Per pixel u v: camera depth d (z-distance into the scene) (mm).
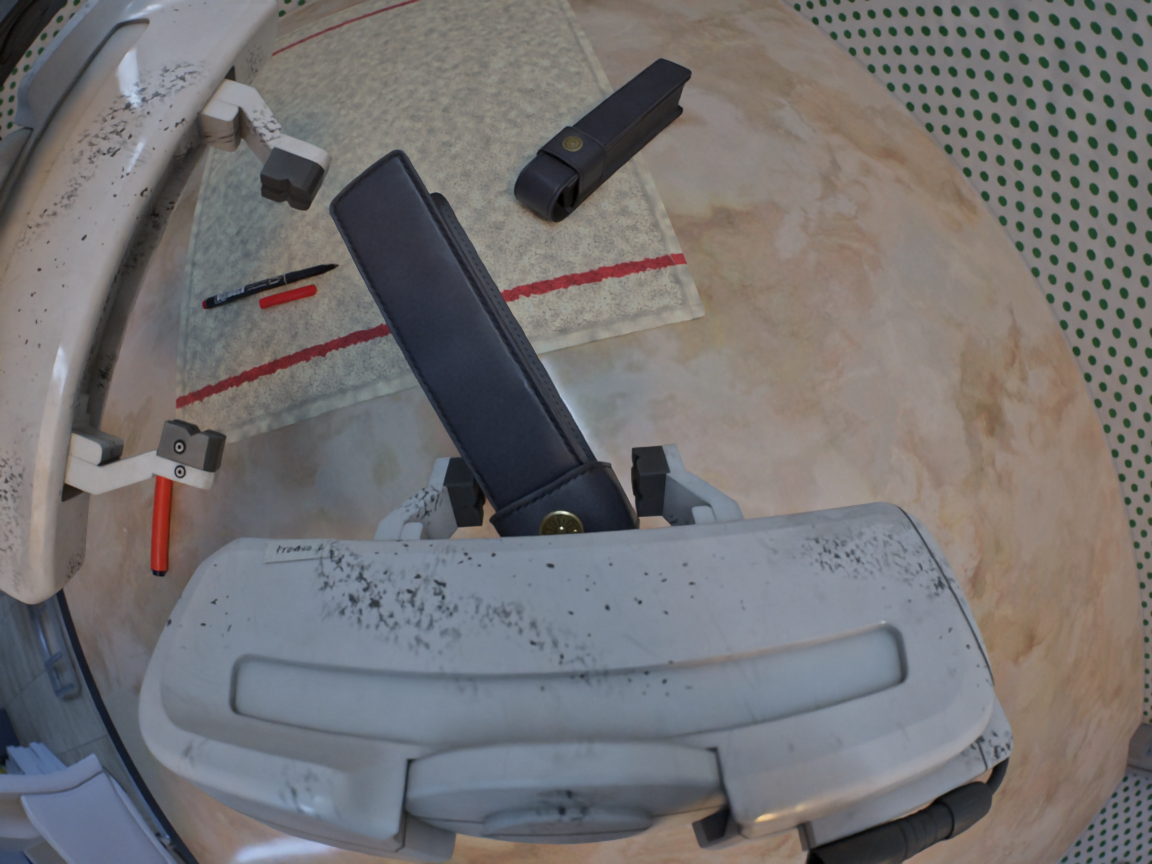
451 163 335
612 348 311
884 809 61
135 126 72
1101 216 210
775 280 320
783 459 297
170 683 67
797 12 388
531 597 99
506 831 67
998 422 302
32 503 64
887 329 314
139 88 69
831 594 94
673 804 67
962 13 216
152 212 100
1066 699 251
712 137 345
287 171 108
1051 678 257
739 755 67
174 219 341
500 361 140
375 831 55
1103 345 266
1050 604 272
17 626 942
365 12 388
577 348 311
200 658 78
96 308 77
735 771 65
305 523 290
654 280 315
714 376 307
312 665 84
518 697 82
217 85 88
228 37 81
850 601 92
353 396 302
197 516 289
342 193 126
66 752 845
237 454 298
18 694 865
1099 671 252
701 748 68
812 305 317
